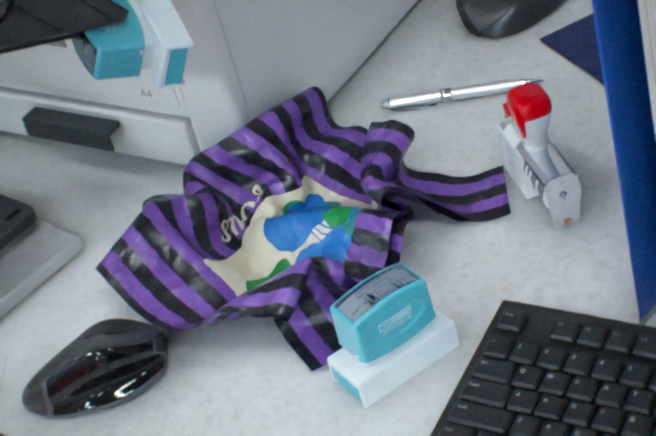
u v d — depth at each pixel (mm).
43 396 1005
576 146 1140
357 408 965
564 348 940
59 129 1244
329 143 1175
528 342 944
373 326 943
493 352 944
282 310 974
